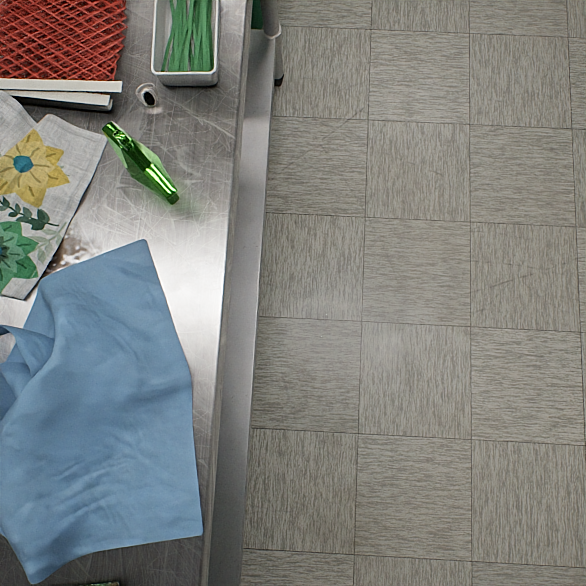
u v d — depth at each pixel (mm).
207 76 539
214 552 1085
